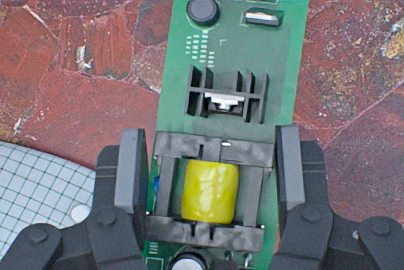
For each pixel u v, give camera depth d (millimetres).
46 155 524
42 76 540
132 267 285
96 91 534
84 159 533
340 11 513
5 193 516
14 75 542
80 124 534
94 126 533
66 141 535
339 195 508
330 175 509
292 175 317
